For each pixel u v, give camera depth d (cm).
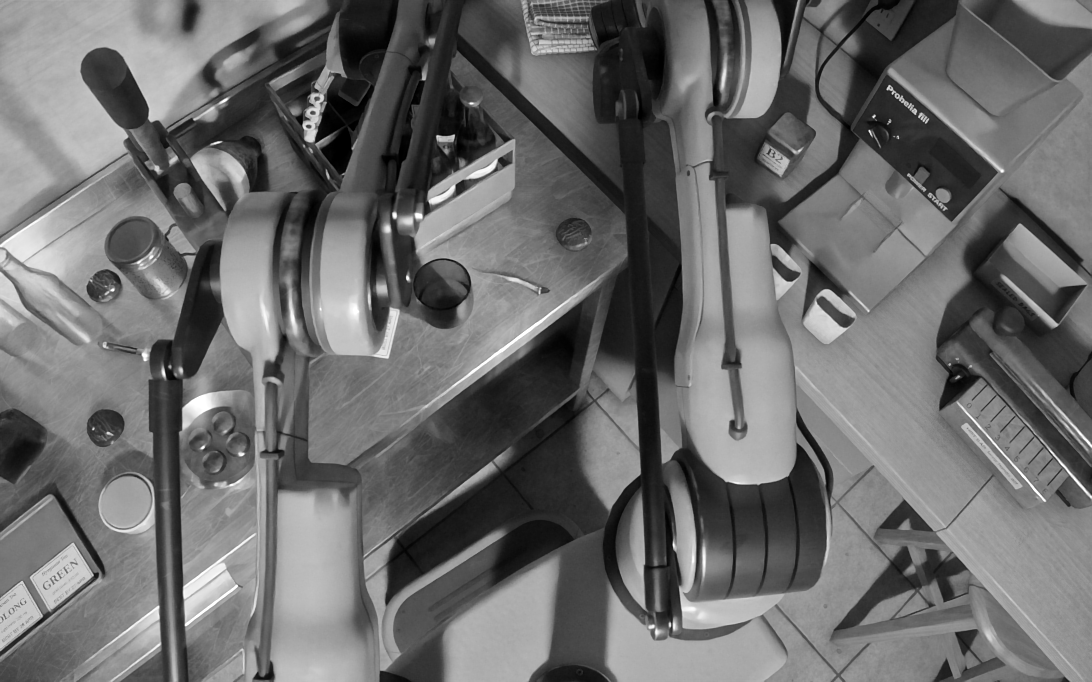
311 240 42.4
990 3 86.1
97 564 93.3
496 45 132.1
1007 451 100.7
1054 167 113.6
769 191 122.3
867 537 185.9
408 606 154.1
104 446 100.0
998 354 102.5
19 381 103.1
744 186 122.5
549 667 66.9
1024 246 118.4
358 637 44.9
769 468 51.6
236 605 156.6
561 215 115.8
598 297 132.6
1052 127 88.8
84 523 96.1
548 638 67.9
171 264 105.4
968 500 104.0
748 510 50.8
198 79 110.6
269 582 42.9
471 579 156.6
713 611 59.4
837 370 111.0
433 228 107.6
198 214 74.3
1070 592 99.2
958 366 107.2
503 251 113.2
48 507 96.2
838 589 180.9
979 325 102.9
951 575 182.5
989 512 103.4
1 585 92.1
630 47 53.3
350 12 64.3
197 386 103.9
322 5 116.1
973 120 88.0
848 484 190.9
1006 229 121.6
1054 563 100.8
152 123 78.9
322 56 108.1
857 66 133.6
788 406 52.3
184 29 102.0
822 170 124.4
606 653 67.5
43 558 93.7
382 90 56.9
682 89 53.5
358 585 46.9
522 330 108.5
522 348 180.7
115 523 93.3
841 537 185.8
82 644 90.3
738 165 124.0
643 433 51.1
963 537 102.0
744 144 125.7
